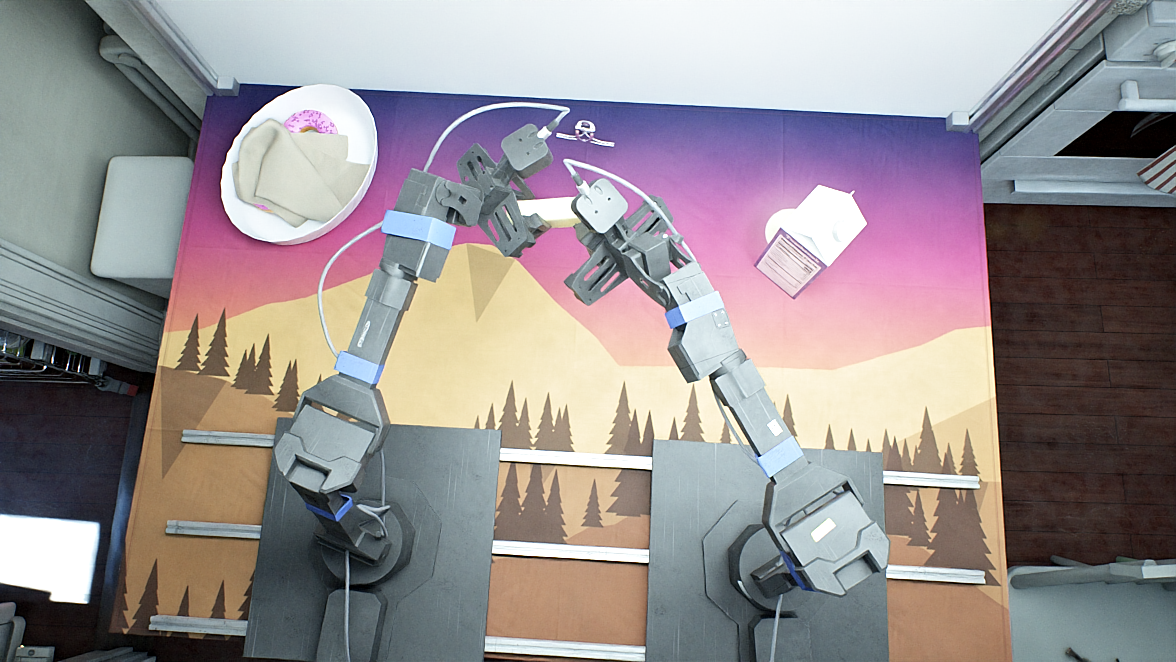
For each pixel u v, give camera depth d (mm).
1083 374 2197
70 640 2063
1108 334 2223
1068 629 1622
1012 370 2202
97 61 1784
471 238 1357
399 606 1194
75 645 2060
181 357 1314
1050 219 2303
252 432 1284
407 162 1391
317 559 1202
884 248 1345
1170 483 2126
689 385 1294
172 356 1314
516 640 1188
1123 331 2224
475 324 1322
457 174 1385
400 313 847
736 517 1210
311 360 1310
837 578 773
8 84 1514
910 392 1288
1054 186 2098
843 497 798
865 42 1197
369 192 1379
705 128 1400
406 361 1308
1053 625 1624
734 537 1204
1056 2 1082
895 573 1204
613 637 1206
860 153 1386
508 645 1189
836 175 1377
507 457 1250
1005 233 2295
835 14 1136
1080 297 2248
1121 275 2262
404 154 1394
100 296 1789
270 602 1197
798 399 1287
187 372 1308
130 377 2223
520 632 1209
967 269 1335
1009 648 1196
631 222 870
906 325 1314
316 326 1324
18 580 2099
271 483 1238
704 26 1182
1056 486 2128
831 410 1282
